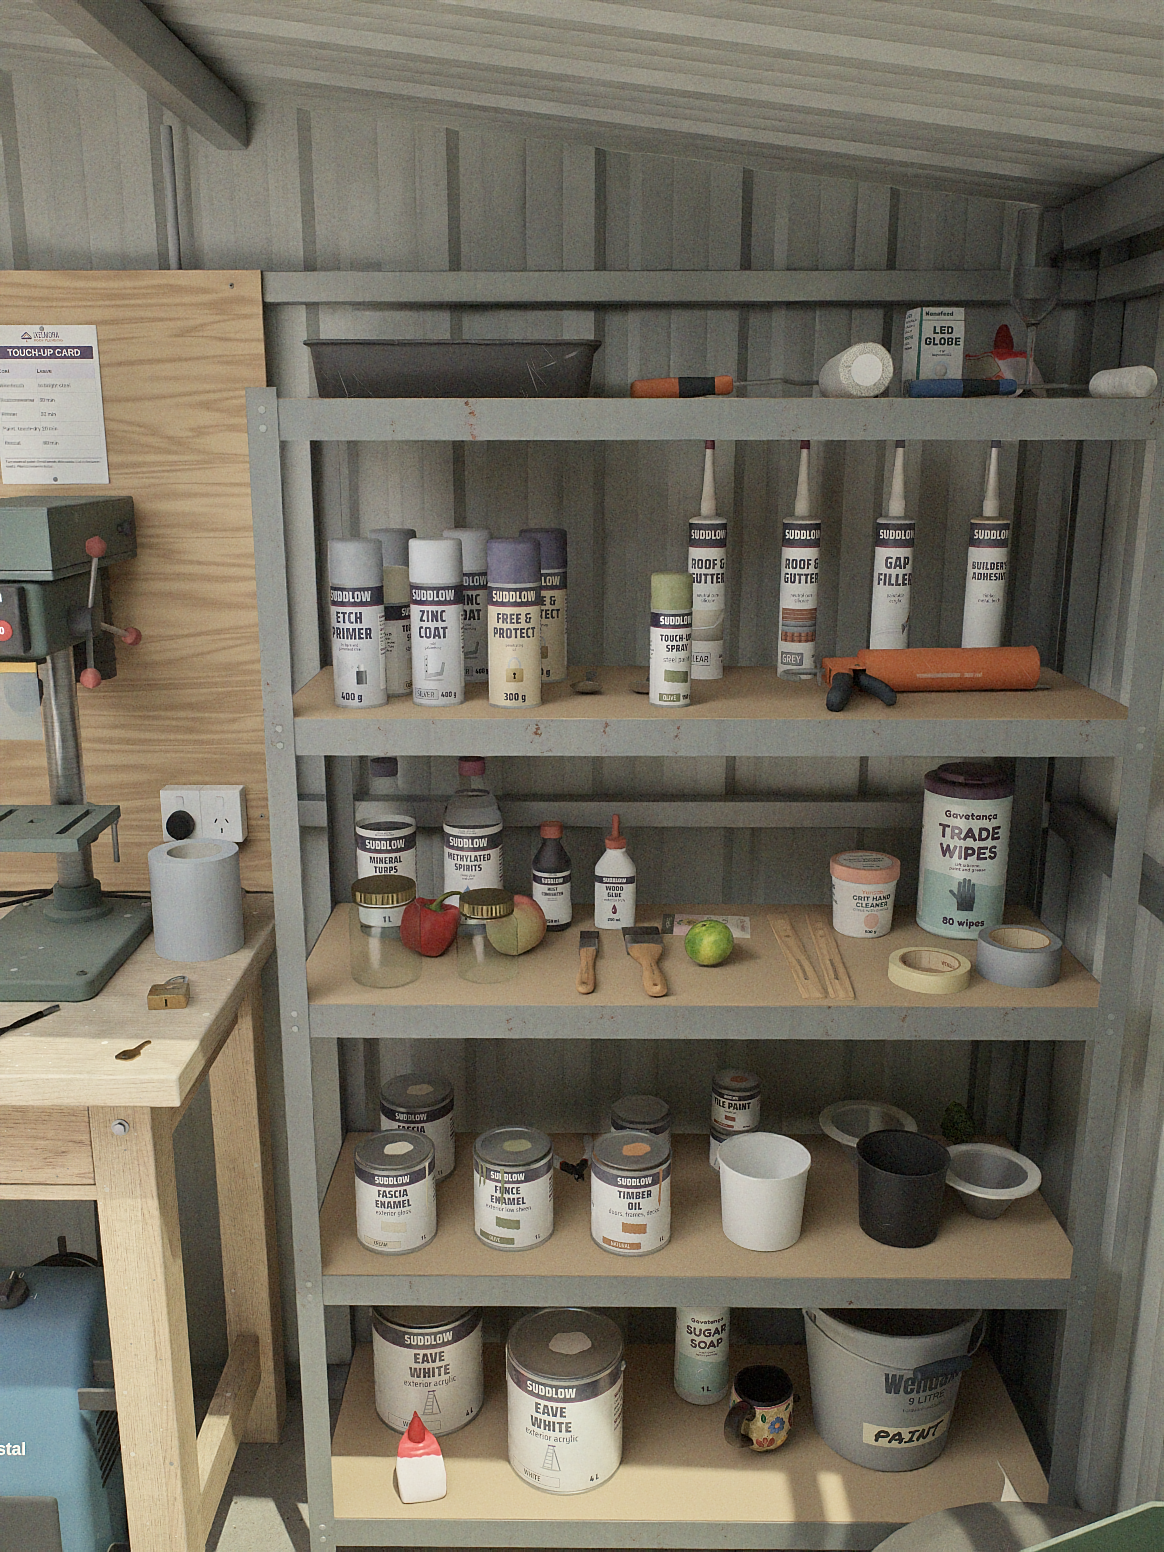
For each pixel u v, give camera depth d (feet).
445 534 5.818
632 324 6.168
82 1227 7.304
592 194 6.007
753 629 6.518
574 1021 5.472
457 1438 6.559
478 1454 6.455
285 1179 7.221
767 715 5.217
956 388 5.048
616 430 4.905
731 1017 5.460
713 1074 7.041
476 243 6.105
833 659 5.672
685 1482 6.281
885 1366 6.047
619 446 6.316
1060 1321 6.791
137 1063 4.830
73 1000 5.343
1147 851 5.735
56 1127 5.001
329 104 5.810
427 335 6.160
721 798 6.597
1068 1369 5.835
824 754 5.190
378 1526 6.081
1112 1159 6.106
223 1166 6.679
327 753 5.210
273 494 4.966
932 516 6.333
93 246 6.086
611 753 5.198
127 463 6.141
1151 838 5.695
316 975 5.755
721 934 5.776
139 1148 4.989
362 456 6.295
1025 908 6.565
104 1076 4.743
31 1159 5.034
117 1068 4.792
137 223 6.057
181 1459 5.348
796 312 6.119
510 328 6.149
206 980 5.568
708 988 5.616
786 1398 6.371
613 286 5.971
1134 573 5.886
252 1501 6.686
